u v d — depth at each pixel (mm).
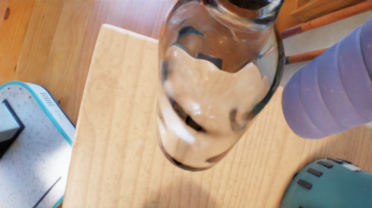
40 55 1094
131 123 288
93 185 281
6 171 840
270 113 322
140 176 292
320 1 634
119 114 285
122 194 288
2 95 831
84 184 279
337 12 554
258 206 323
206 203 308
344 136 350
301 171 323
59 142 883
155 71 292
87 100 278
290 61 740
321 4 646
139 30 1184
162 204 298
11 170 845
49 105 934
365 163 364
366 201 208
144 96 290
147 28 1191
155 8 1195
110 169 285
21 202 854
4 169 838
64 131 895
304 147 334
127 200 289
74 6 1119
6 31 1052
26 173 858
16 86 843
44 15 1090
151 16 1193
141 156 291
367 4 454
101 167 283
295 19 873
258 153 320
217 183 310
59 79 1117
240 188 316
